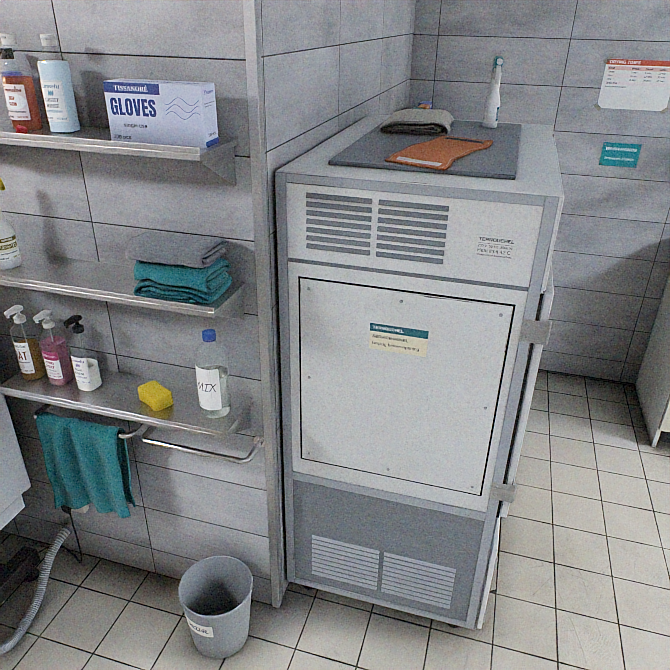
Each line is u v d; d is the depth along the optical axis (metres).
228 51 1.264
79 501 1.925
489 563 1.800
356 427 1.697
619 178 2.927
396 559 1.898
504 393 1.518
